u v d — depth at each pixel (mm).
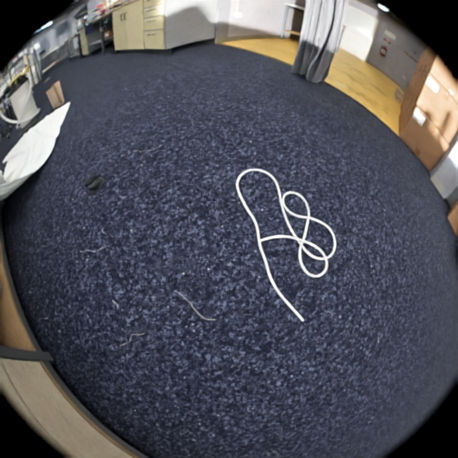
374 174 845
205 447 375
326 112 1014
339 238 693
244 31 1533
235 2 981
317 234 694
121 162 773
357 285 628
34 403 126
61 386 328
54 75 1843
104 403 410
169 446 361
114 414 396
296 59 1089
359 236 702
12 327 338
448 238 757
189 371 507
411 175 909
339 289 622
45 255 597
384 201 784
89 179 715
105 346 507
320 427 404
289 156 824
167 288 600
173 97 970
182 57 1280
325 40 830
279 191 743
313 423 418
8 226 620
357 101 1181
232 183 751
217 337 554
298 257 659
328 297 611
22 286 525
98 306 556
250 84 1066
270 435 406
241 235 677
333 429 387
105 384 448
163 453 335
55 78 1656
